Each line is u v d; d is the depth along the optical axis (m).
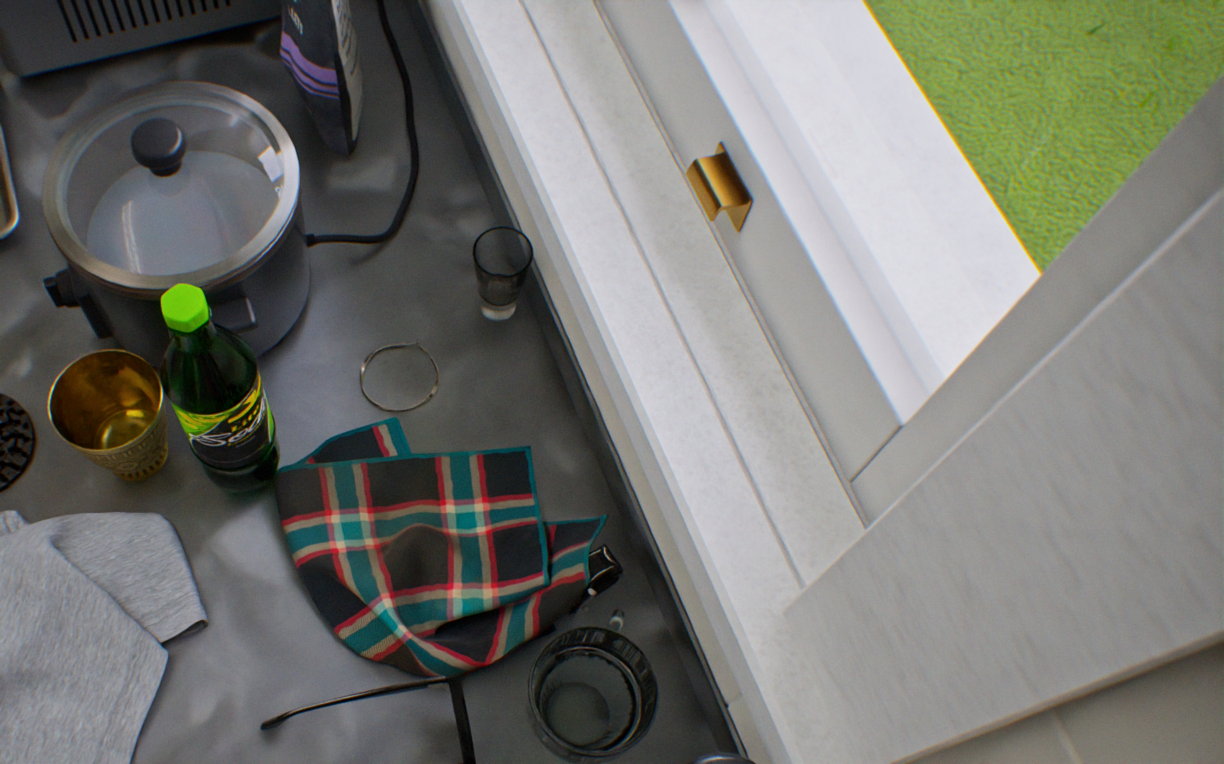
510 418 0.840
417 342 0.863
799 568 0.548
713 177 0.590
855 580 0.453
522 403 0.845
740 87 0.586
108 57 0.988
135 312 0.760
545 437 0.834
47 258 0.899
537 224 0.765
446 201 0.923
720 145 0.594
